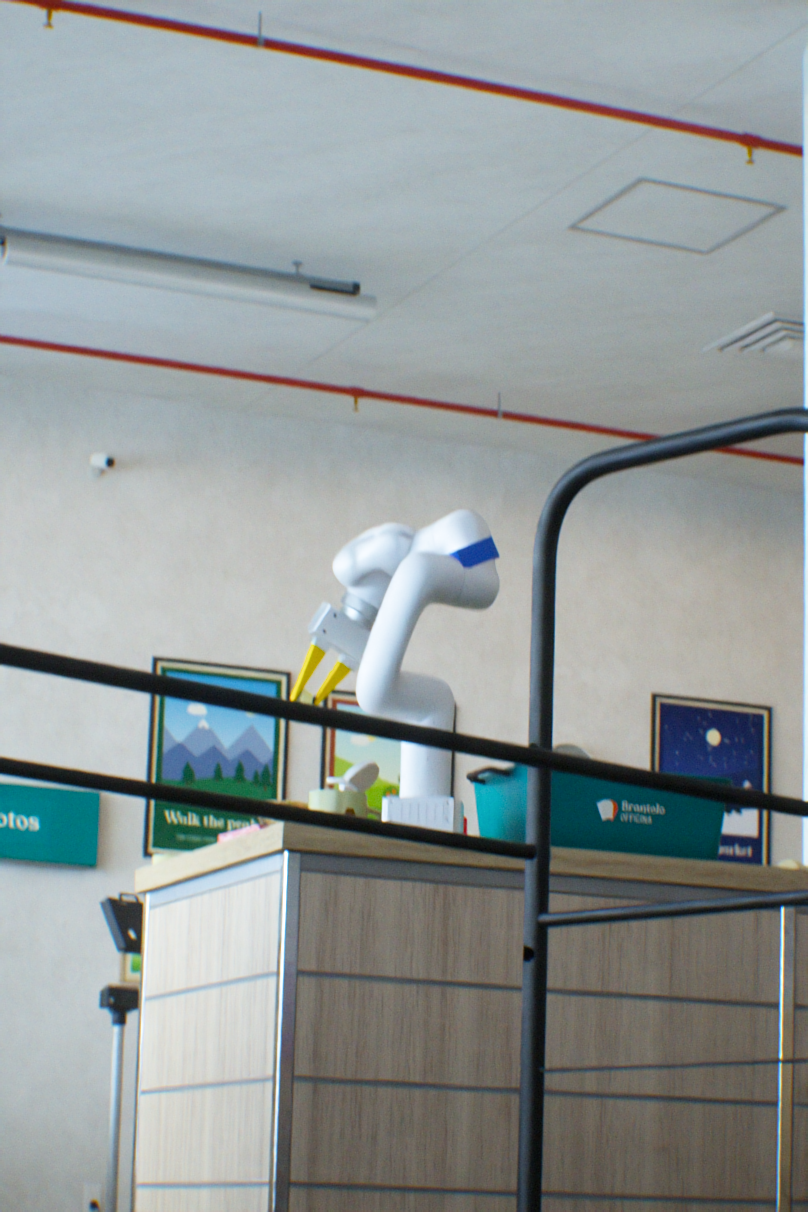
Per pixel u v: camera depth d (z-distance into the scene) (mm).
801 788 14871
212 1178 4602
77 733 13397
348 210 11302
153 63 9938
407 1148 4455
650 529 14792
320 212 11333
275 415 14082
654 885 4705
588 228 11412
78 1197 12997
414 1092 4476
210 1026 4687
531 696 3585
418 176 10922
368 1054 4458
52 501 13552
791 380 13265
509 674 14328
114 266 11545
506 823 4772
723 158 10634
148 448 13791
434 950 4532
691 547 14869
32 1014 13070
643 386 13436
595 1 9334
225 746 13663
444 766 4733
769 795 3104
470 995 4543
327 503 14107
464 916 4563
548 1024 4586
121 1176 13094
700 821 4787
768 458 14124
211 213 11377
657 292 12135
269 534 13957
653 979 4674
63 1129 13028
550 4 9370
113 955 13272
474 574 4697
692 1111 4659
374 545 4824
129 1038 13229
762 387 13386
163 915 4957
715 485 14993
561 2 9352
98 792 13306
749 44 9620
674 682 14687
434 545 4771
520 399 13703
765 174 10774
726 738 14737
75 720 13405
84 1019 13162
